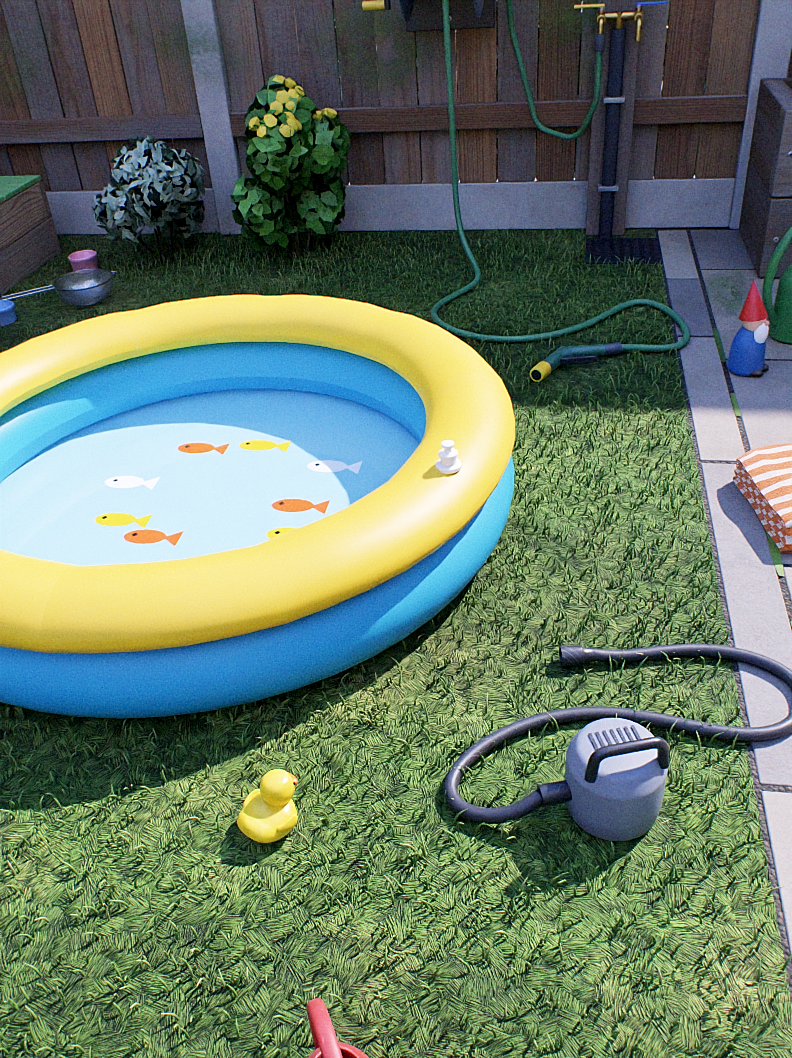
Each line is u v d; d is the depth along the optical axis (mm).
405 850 1132
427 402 1666
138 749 1295
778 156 2378
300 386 2063
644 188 2904
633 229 2978
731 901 1049
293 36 2832
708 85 2715
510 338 2310
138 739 1300
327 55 2844
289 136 2605
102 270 2776
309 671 1298
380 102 2897
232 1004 989
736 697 1302
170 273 2920
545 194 2966
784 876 1068
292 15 2799
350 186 3058
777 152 2383
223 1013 982
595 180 2850
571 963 1002
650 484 1736
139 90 3003
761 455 1680
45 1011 996
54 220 3305
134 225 2876
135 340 1984
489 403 1586
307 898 1087
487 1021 946
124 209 2858
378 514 1318
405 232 3103
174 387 2066
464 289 2600
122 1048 958
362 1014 971
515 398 2080
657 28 2653
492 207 3018
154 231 3032
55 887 1121
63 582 1238
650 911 1046
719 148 2807
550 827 1146
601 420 1973
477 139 2911
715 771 1199
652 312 2424
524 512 1710
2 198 2825
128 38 2916
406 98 2877
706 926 1026
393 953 1025
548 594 1513
